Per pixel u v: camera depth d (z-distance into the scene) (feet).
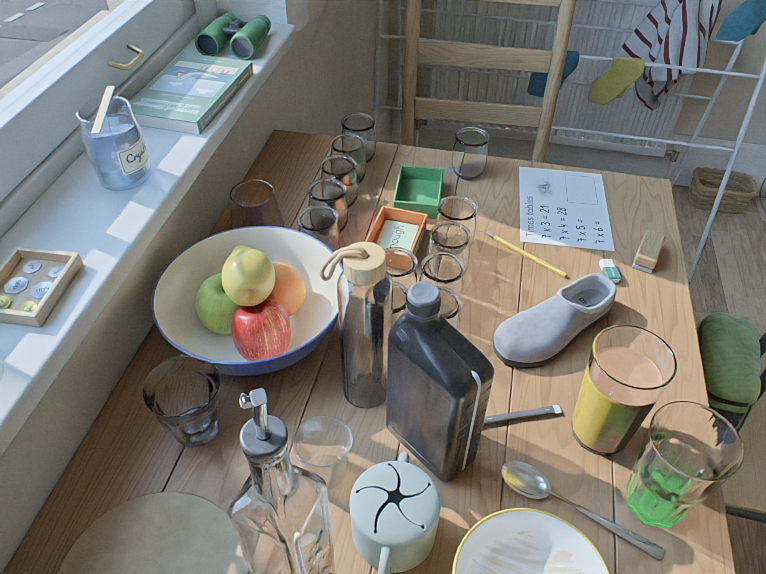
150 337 2.881
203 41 3.553
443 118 5.375
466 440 2.227
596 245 3.334
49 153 2.754
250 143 3.773
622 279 3.163
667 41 5.643
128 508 2.279
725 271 6.793
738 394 3.280
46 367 2.077
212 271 2.990
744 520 4.843
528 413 2.581
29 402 2.016
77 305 2.252
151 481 2.386
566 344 2.812
